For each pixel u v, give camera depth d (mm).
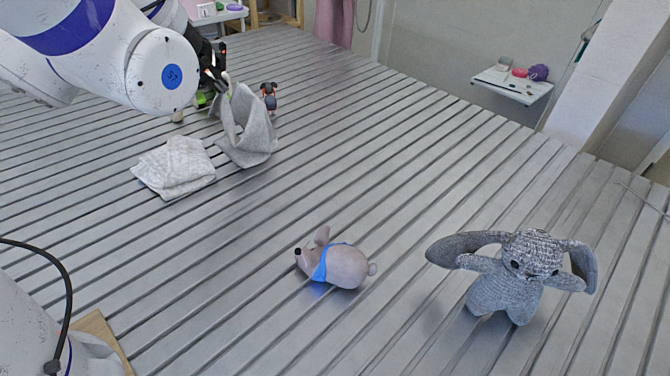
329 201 751
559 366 523
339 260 560
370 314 566
